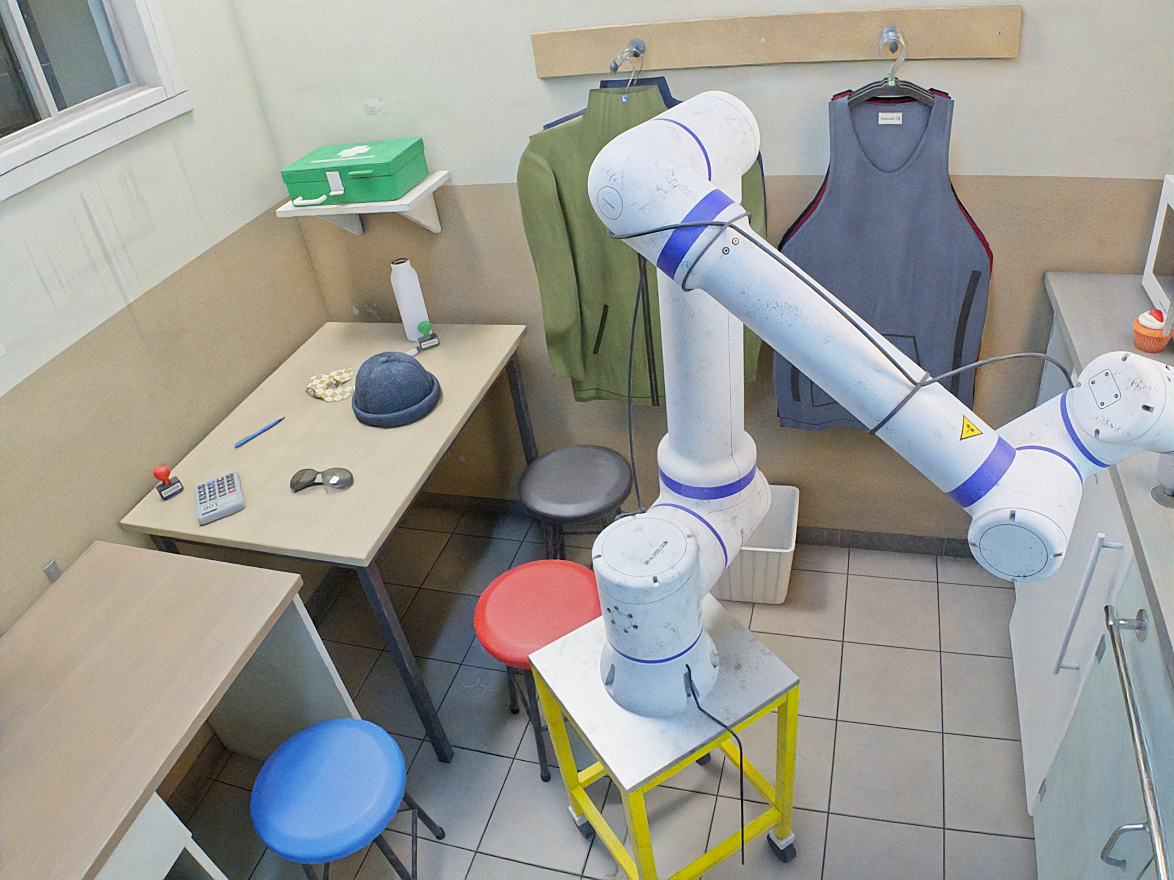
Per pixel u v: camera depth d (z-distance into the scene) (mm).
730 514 1289
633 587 1158
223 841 1839
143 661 1354
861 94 1565
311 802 1416
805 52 1630
